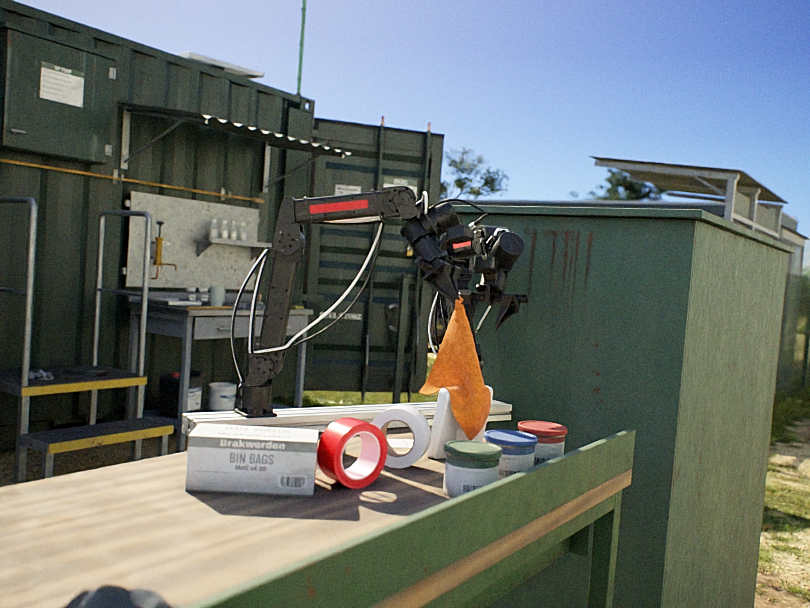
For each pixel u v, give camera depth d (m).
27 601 0.813
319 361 6.731
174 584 0.881
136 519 1.082
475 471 1.276
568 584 2.019
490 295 1.746
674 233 1.869
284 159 6.286
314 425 1.707
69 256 4.786
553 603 2.043
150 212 5.203
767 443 2.996
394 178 6.797
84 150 4.626
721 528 2.411
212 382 5.864
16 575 0.874
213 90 5.630
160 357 5.465
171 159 5.394
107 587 0.733
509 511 1.131
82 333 4.947
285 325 1.640
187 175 5.473
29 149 4.350
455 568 1.011
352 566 0.822
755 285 2.519
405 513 1.195
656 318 1.893
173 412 5.058
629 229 1.930
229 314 5.036
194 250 5.538
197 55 6.076
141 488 1.223
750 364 2.568
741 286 2.339
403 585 0.910
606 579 1.571
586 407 1.992
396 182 6.805
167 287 5.373
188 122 5.442
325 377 6.727
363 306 6.797
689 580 2.115
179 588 0.871
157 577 0.896
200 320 4.859
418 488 1.336
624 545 1.937
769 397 2.940
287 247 1.607
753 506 2.859
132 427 4.380
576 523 1.391
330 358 6.773
